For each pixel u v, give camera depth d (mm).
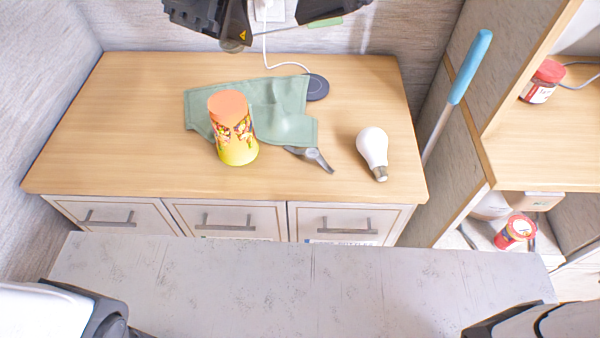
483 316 432
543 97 670
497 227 942
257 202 612
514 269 469
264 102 720
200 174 609
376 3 732
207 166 620
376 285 456
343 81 766
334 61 811
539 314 251
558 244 915
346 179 603
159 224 704
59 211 714
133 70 790
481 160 629
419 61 854
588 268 919
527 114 676
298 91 725
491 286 455
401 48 824
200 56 822
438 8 736
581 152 617
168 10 358
